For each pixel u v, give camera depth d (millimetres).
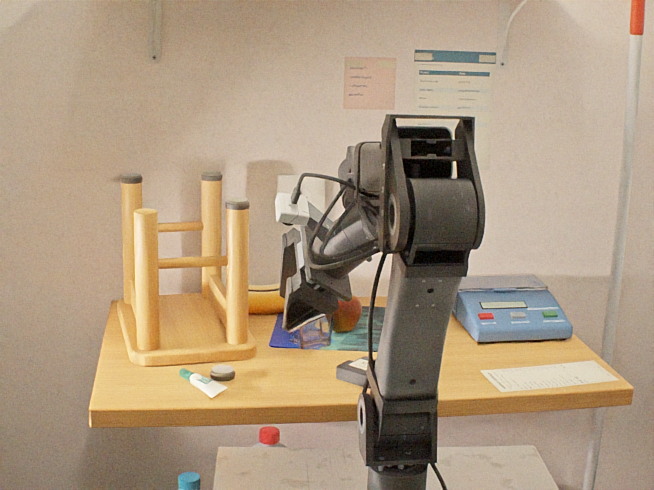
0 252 1602
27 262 1613
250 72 1590
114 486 1736
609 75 1679
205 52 1572
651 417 1866
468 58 1635
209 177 1551
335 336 1499
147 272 1337
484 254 1727
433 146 918
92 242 1621
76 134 1574
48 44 1531
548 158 1700
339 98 1622
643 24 1591
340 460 1147
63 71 1546
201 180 1622
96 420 1213
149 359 1352
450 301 894
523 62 1651
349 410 1258
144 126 1587
